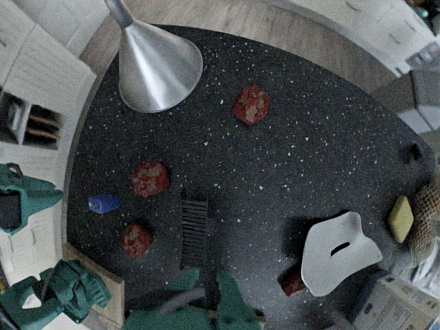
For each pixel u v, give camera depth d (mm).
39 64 501
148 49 155
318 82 236
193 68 218
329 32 1286
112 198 195
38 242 641
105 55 1204
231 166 220
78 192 209
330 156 225
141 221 209
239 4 1287
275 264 207
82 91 1076
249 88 211
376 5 670
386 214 216
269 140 225
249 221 213
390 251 207
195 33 241
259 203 216
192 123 225
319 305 196
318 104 232
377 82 1246
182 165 219
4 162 373
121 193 212
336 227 209
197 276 112
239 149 223
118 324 177
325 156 224
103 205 171
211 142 223
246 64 236
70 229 200
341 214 216
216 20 1253
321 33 1277
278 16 1280
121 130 222
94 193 210
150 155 219
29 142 656
